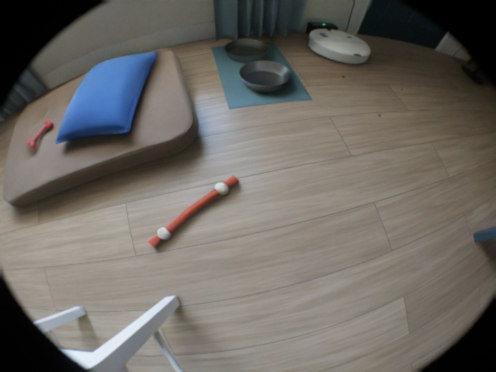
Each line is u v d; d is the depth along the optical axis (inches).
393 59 40.80
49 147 24.34
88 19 23.04
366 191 28.54
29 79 26.95
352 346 21.28
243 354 21.00
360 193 28.42
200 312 22.88
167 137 25.28
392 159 30.43
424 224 27.13
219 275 24.57
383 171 29.66
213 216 26.89
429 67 41.92
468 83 42.56
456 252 25.60
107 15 24.34
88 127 22.25
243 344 21.55
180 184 28.11
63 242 24.61
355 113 33.05
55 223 25.44
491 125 36.57
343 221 27.11
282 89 33.90
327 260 25.45
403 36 43.19
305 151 30.19
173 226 25.14
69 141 25.27
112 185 27.77
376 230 26.78
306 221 27.01
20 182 22.45
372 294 23.89
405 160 30.51
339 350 21.14
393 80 37.33
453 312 22.02
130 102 23.91
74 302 21.70
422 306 22.90
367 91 35.22
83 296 22.23
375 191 28.59
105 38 30.10
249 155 29.71
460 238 26.38
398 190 28.76
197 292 23.74
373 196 28.33
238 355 20.93
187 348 20.96
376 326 22.24
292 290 24.16
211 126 31.14
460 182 29.77
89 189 27.45
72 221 25.75
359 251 25.84
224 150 29.87
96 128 22.49
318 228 26.75
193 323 22.31
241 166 29.15
